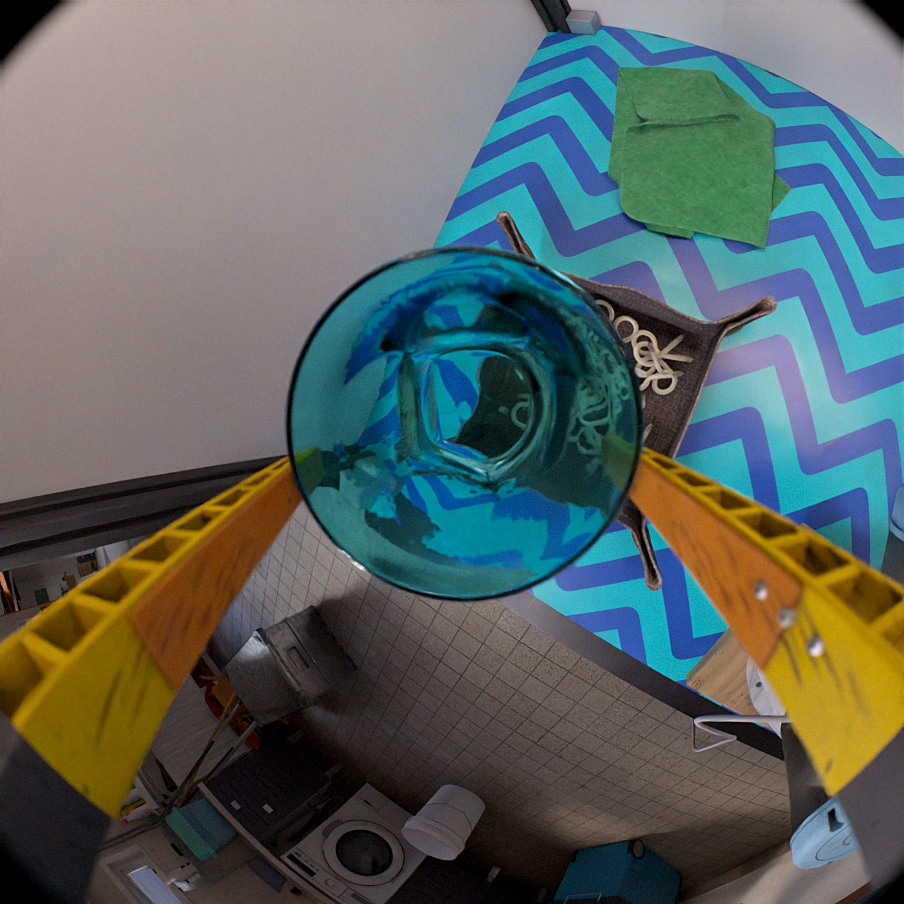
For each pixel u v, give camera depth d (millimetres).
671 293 265
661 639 297
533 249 312
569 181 286
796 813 83
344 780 2002
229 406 261
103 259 127
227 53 99
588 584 325
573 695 1185
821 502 222
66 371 136
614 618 317
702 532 59
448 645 1401
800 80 128
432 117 249
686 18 145
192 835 1024
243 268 212
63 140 60
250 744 2056
